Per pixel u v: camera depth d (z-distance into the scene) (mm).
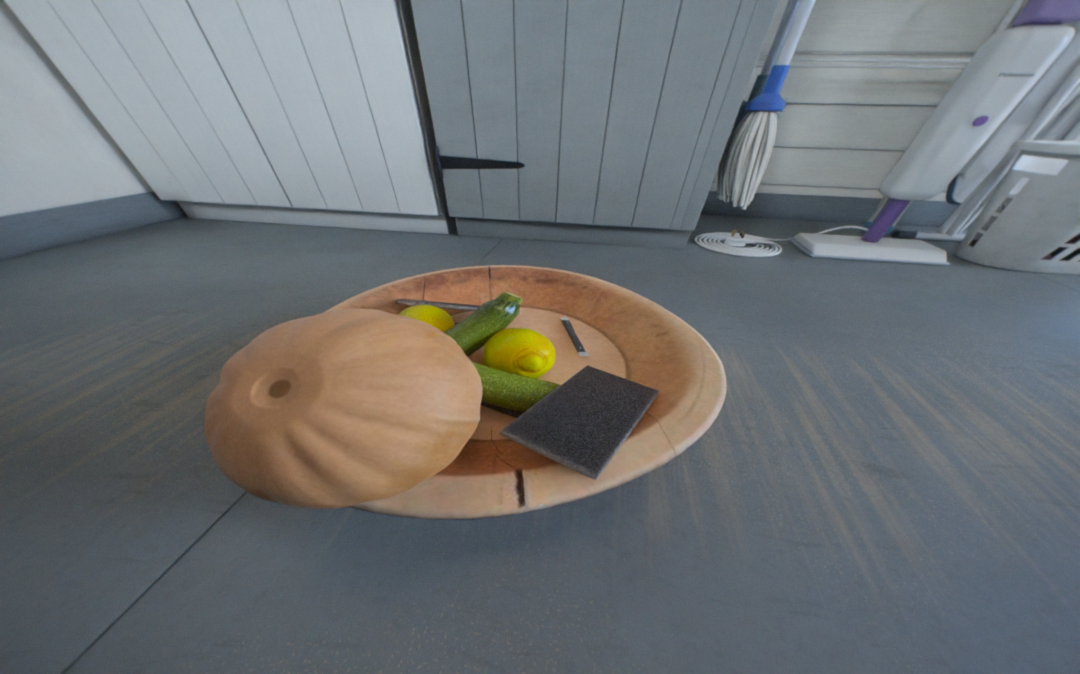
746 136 738
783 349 536
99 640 232
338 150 831
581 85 672
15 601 249
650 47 618
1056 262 801
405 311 413
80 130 862
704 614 250
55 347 506
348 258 823
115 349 504
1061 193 713
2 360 478
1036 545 295
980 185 965
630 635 239
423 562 276
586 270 788
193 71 754
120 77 785
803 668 227
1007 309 664
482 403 365
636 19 595
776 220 1197
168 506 310
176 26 699
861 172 1088
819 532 301
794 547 290
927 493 334
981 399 448
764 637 240
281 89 754
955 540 297
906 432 399
